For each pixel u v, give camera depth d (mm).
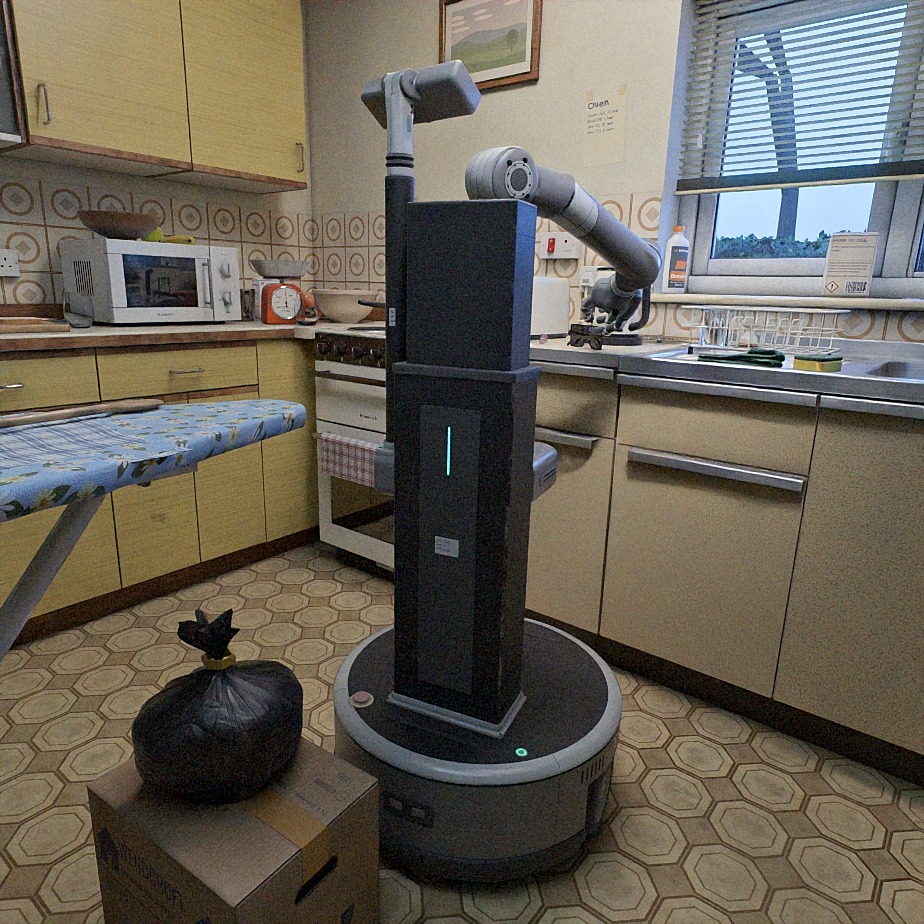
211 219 2706
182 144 2252
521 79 2286
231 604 2224
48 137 1944
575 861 1259
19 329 1796
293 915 918
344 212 2958
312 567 2530
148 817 956
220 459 2284
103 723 1615
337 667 1874
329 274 3083
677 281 2096
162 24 2136
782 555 1496
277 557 2613
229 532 2365
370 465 2164
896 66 1717
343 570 2510
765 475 1455
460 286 1063
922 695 1374
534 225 1076
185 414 871
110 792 1000
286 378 2440
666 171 2073
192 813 965
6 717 1629
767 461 1479
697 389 1513
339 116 2872
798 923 1150
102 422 810
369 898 1069
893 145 1787
